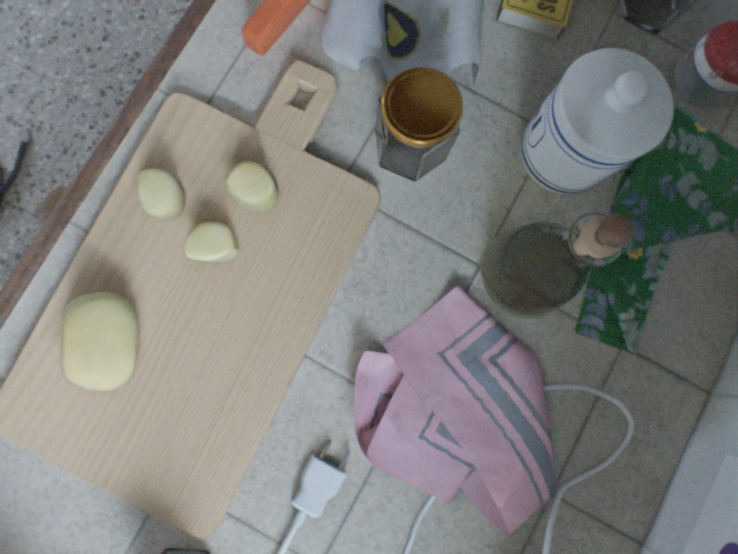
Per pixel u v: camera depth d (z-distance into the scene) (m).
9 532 0.464
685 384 0.501
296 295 0.482
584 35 0.546
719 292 0.514
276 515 0.474
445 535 0.476
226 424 0.465
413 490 0.480
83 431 0.461
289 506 0.475
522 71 0.538
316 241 0.490
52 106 1.450
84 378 0.430
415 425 0.475
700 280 0.515
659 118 0.420
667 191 0.520
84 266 0.480
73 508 0.469
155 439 0.462
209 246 0.456
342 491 0.478
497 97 0.533
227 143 0.499
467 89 0.534
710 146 0.533
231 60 0.530
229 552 0.468
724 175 0.529
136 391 0.467
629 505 0.485
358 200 0.496
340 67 0.532
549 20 0.523
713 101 0.523
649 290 0.506
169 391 0.468
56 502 0.469
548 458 0.463
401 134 0.433
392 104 0.437
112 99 1.458
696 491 0.452
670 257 0.517
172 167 0.495
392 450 0.468
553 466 0.468
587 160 0.437
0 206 1.401
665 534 0.460
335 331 0.497
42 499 0.469
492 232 0.515
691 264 0.517
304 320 0.480
